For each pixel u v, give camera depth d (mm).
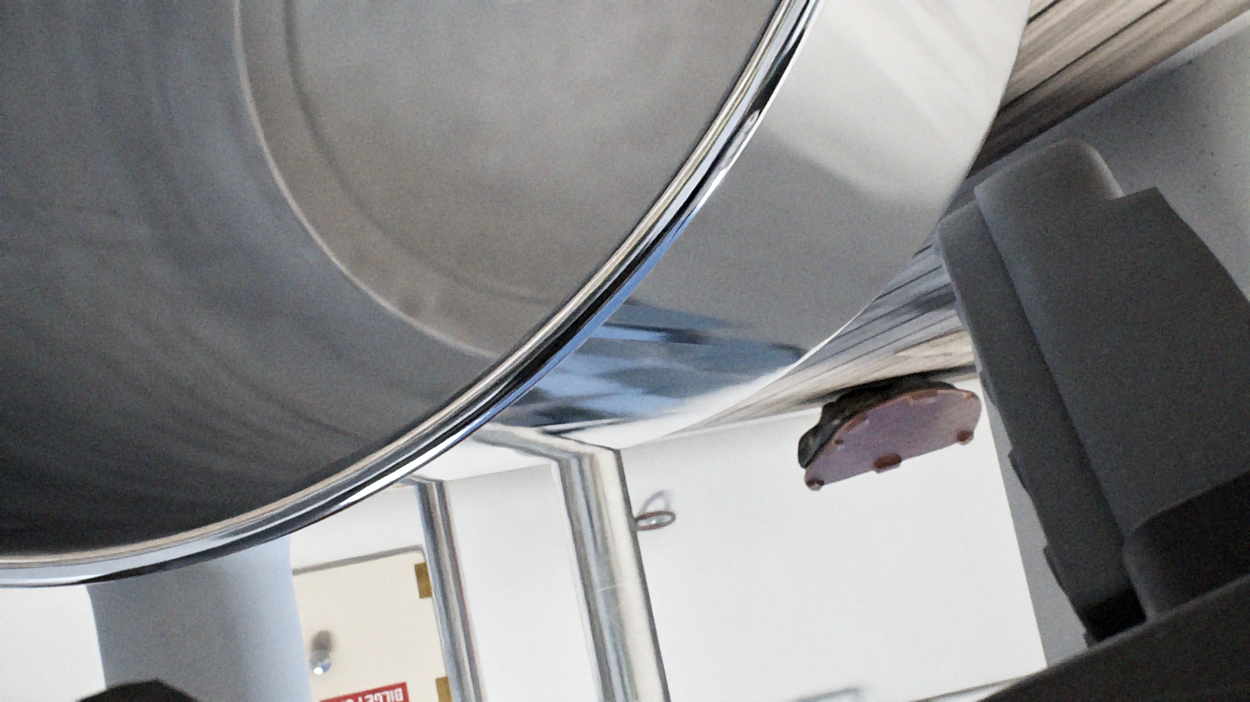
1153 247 92
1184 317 85
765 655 2314
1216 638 59
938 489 2421
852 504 2383
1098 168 106
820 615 2344
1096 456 81
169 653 1213
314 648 2154
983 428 2454
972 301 99
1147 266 90
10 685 2065
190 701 53
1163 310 87
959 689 2379
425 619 2195
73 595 2099
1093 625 76
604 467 575
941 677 2375
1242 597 60
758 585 2328
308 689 1277
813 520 2364
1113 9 614
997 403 90
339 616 2168
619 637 567
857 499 2386
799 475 2370
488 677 2213
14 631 2076
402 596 2192
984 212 105
